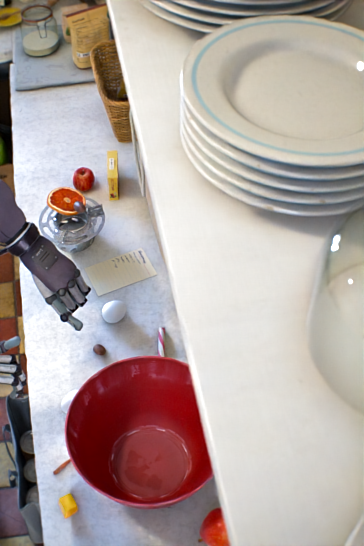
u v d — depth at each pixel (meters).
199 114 0.591
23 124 1.967
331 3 0.776
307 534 0.457
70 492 1.333
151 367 1.354
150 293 1.616
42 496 1.327
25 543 2.037
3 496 2.126
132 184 1.822
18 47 2.167
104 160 1.876
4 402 2.324
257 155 0.583
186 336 0.553
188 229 0.617
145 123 0.700
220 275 0.587
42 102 2.026
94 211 1.679
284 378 0.529
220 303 0.570
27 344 1.534
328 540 0.454
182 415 1.390
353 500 0.471
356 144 0.574
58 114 1.991
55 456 1.377
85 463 1.290
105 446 1.371
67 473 1.356
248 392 0.522
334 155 0.563
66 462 1.363
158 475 1.349
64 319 1.282
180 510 1.313
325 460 0.489
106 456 1.364
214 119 0.588
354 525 0.460
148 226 1.737
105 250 1.691
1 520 2.079
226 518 0.474
